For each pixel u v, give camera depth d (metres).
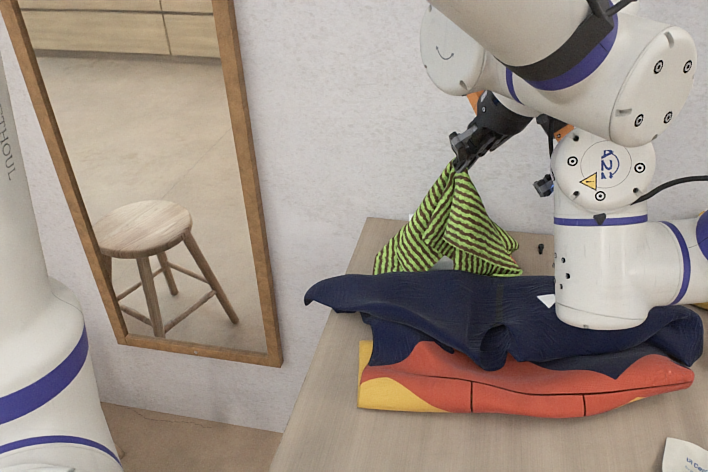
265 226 1.264
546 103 0.518
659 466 0.703
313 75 1.041
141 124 1.163
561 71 0.442
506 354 0.807
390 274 0.945
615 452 0.720
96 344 1.638
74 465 0.447
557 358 0.821
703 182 0.998
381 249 1.080
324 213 1.209
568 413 0.736
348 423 0.763
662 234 0.653
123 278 1.434
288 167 1.164
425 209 0.947
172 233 1.313
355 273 1.022
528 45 0.414
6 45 1.144
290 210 1.224
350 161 1.124
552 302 0.850
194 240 1.311
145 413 1.760
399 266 1.030
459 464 0.711
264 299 1.357
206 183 1.212
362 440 0.742
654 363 0.760
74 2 1.044
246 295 1.377
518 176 1.067
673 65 0.457
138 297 1.463
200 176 1.205
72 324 0.477
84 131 1.204
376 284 0.923
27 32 1.099
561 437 0.740
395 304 0.838
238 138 1.120
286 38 1.014
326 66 1.026
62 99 1.170
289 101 1.081
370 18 0.963
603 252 0.635
